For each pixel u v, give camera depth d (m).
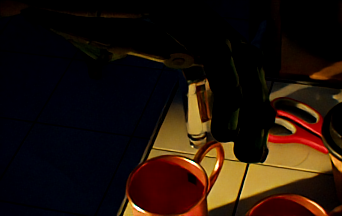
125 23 0.394
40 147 2.142
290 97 0.976
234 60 0.351
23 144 2.157
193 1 0.346
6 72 2.411
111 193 1.989
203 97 0.841
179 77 0.859
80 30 0.381
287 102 0.954
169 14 0.326
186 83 0.833
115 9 0.326
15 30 2.579
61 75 2.376
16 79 2.380
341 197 0.825
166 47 0.404
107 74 2.360
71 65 2.409
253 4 1.819
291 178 0.872
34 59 2.449
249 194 0.860
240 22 2.505
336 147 0.759
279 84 0.996
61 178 2.045
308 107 0.941
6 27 2.597
